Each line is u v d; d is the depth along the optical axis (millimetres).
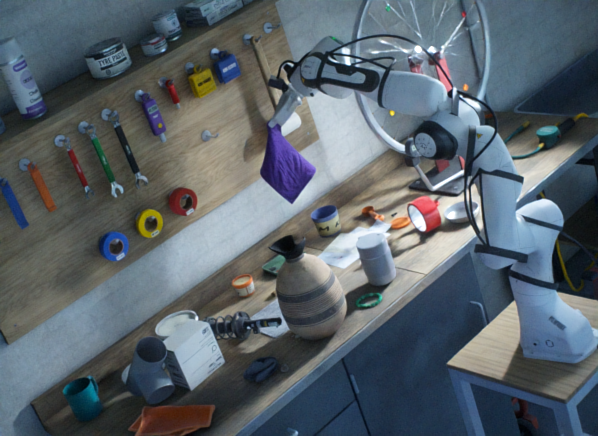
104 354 2957
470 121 2609
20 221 2678
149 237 2942
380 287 2930
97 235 2889
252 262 3267
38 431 2878
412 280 2908
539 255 2629
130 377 2764
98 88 2602
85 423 2789
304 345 2786
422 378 2990
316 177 3422
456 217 3147
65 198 2807
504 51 3962
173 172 3025
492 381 2702
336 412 2777
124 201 2930
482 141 2535
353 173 3531
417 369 2969
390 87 2654
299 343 2803
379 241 2876
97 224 2884
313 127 3355
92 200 2862
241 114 3157
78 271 2866
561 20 4168
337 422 2785
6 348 2779
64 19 2751
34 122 2508
